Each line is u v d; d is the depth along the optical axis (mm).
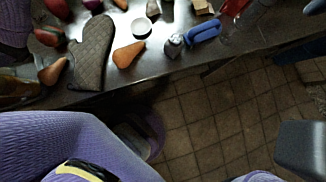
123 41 445
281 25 481
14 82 340
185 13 466
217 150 1261
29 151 145
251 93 1343
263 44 466
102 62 416
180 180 1213
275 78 1378
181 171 1226
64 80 422
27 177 141
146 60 439
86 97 419
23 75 416
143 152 689
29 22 266
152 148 810
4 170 128
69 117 258
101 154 267
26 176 141
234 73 1362
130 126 819
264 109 1328
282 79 1381
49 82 371
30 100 383
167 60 442
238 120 1304
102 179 136
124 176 261
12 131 138
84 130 283
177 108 1300
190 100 1313
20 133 142
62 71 426
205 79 1342
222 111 1314
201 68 1147
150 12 418
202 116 1298
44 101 410
